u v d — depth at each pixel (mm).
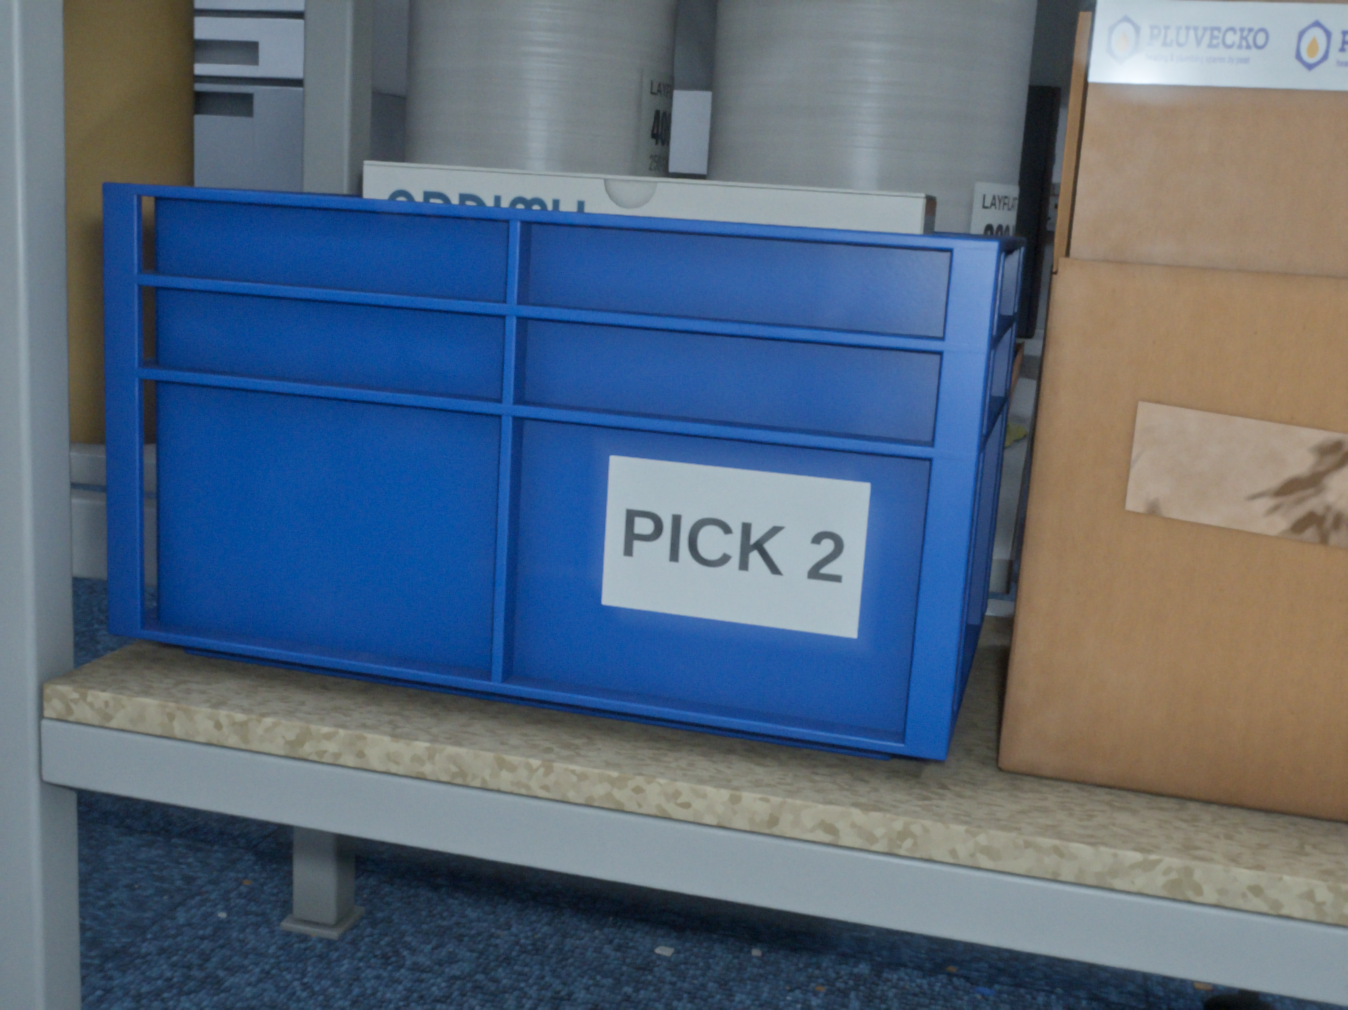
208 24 2386
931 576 457
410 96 827
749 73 769
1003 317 571
